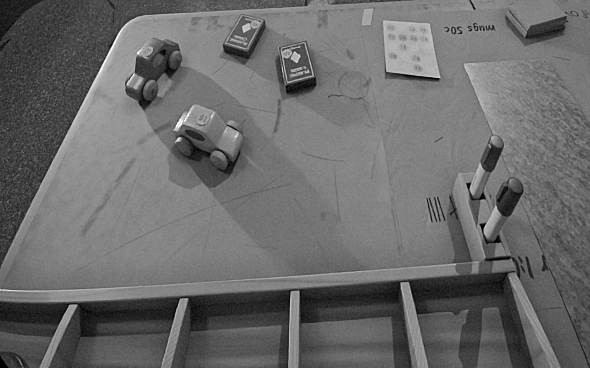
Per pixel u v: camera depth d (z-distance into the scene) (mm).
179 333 381
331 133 610
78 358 395
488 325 411
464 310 421
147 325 417
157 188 547
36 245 491
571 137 591
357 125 620
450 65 711
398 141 596
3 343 397
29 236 499
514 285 409
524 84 672
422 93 664
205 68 720
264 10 845
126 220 514
